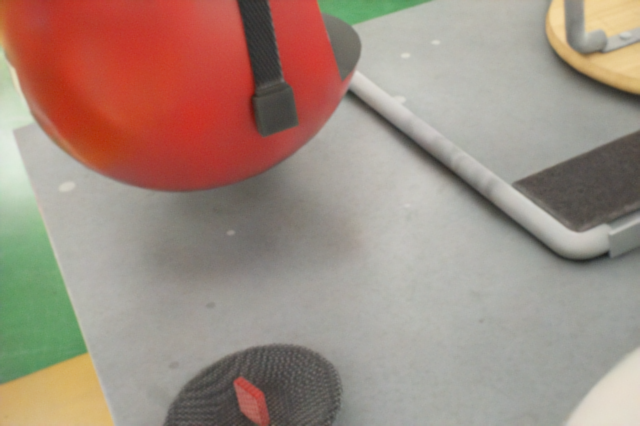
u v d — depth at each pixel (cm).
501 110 88.1
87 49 63.7
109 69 64.1
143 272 75.0
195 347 67.3
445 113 88.9
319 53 69.0
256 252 75.3
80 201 84.4
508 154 82.1
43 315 188.7
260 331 67.9
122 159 69.1
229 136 68.3
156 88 64.7
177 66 64.1
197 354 66.7
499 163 81.2
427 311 67.4
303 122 71.6
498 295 67.9
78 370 174.9
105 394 64.8
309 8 67.0
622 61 88.2
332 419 57.8
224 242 76.9
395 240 74.4
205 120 66.7
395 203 78.3
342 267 72.5
